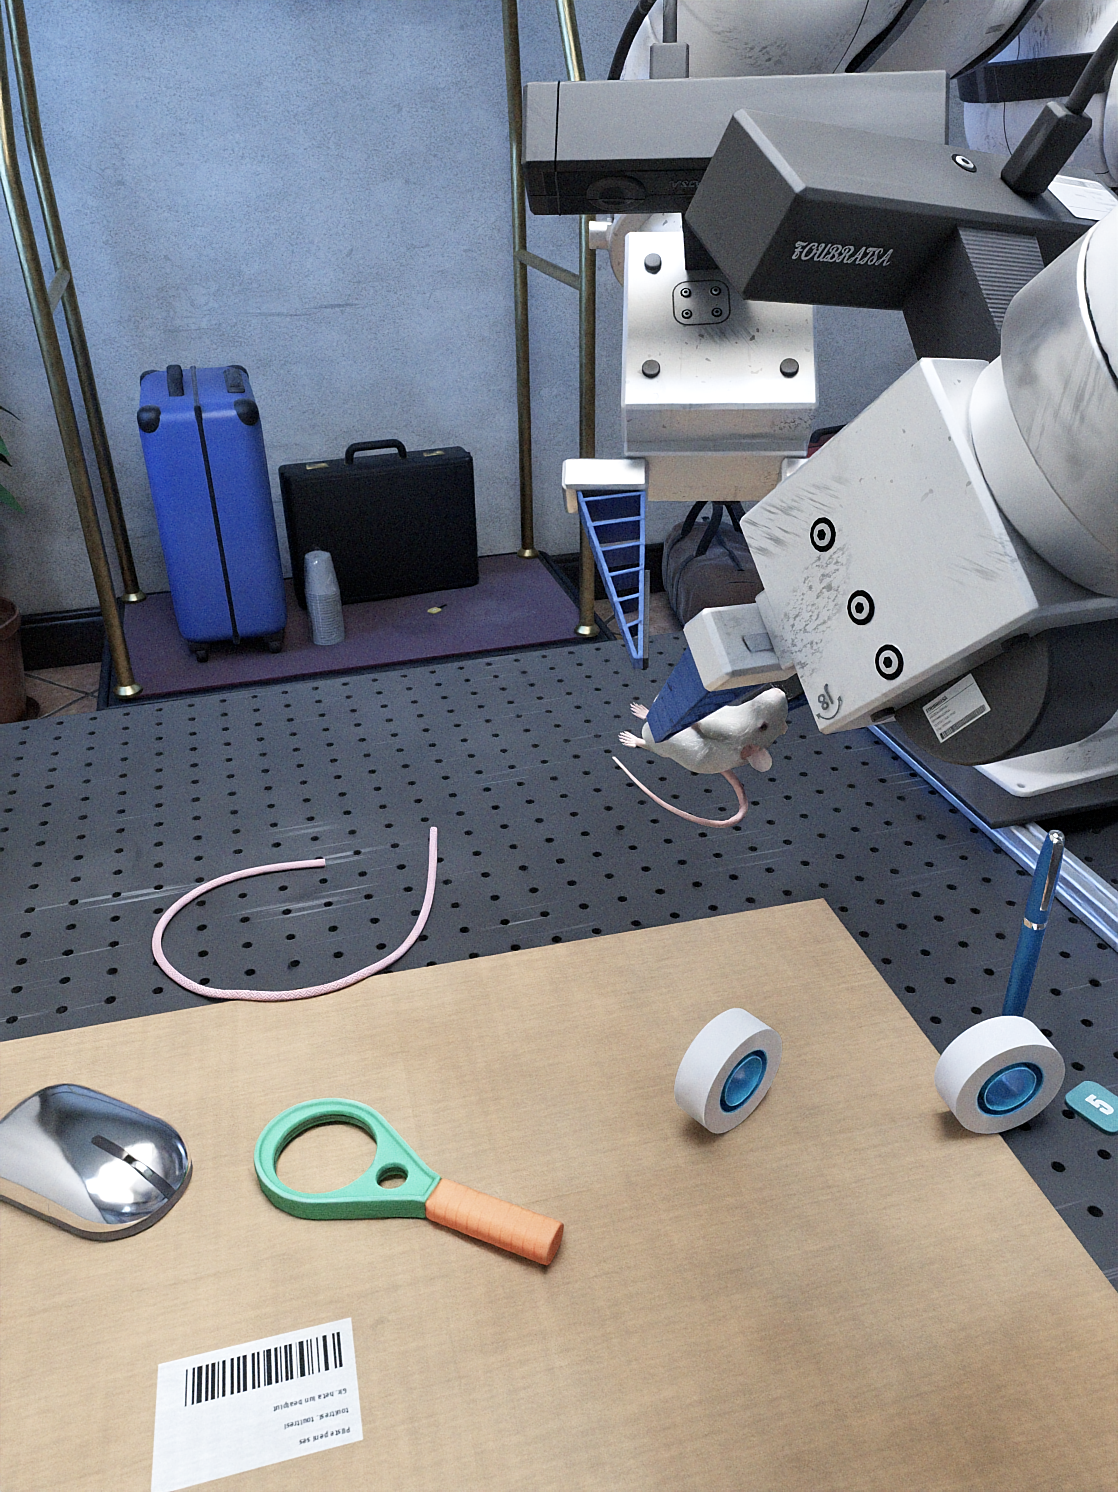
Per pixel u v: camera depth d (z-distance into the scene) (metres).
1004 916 0.706
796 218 0.234
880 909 0.713
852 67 0.411
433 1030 0.620
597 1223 0.515
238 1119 0.569
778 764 0.865
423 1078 0.590
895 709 0.287
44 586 2.805
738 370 0.377
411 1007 0.636
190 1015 0.633
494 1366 0.459
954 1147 0.550
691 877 0.744
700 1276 0.492
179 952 0.685
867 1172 0.538
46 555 2.772
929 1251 0.502
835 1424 0.439
